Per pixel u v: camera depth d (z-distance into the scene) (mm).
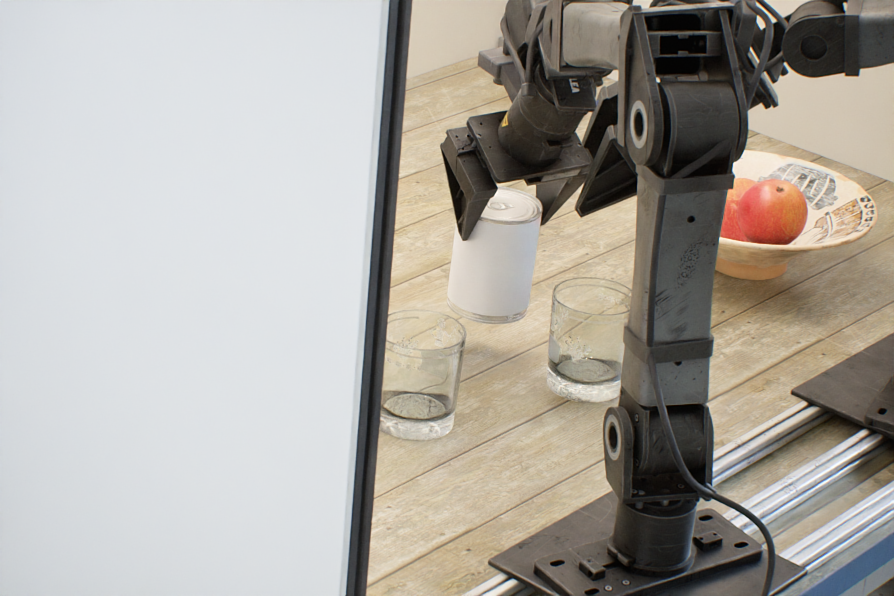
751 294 2493
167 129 1437
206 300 1459
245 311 1438
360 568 1464
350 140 1334
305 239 1383
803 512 2096
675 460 1831
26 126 1530
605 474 2129
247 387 1457
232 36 1374
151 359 1513
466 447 2153
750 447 2153
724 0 2124
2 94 1537
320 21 1322
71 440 1597
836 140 2840
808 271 2557
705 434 1889
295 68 1347
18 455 1644
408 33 1312
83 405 1576
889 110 2779
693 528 1924
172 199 1453
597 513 2016
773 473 2154
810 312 2465
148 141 1452
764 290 2505
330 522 1442
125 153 1470
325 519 1444
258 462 1471
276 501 1470
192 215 1445
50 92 1503
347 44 1313
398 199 2644
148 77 1435
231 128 1398
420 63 2994
